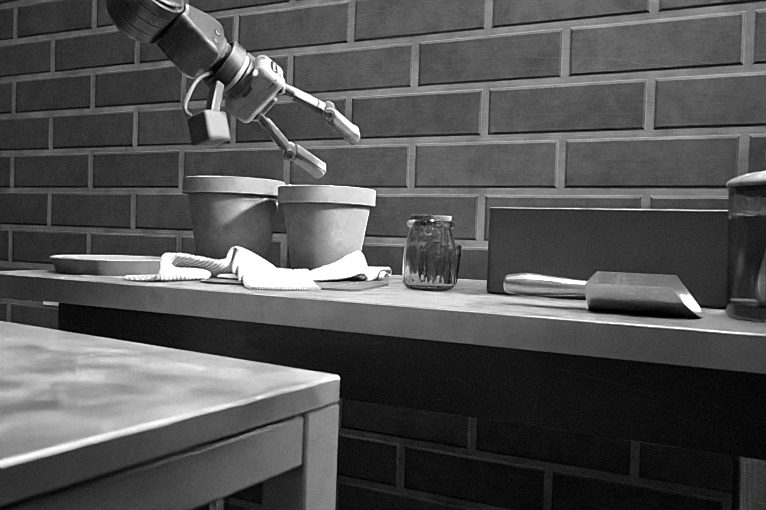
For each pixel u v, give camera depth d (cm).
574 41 95.4
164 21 57.4
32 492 25.1
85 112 135.0
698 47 88.8
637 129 92.0
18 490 24.7
